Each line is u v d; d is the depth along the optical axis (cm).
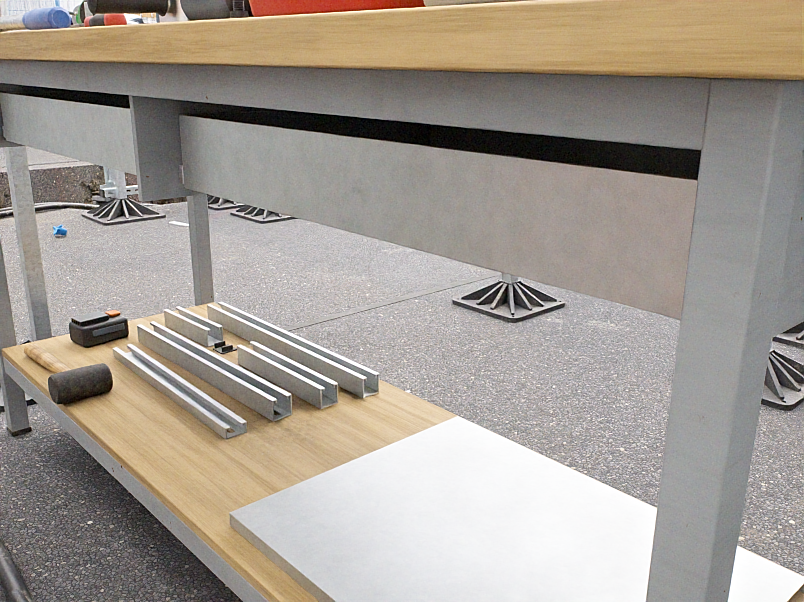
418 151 69.0
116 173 413.8
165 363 164.9
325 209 81.3
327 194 80.5
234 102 78.3
